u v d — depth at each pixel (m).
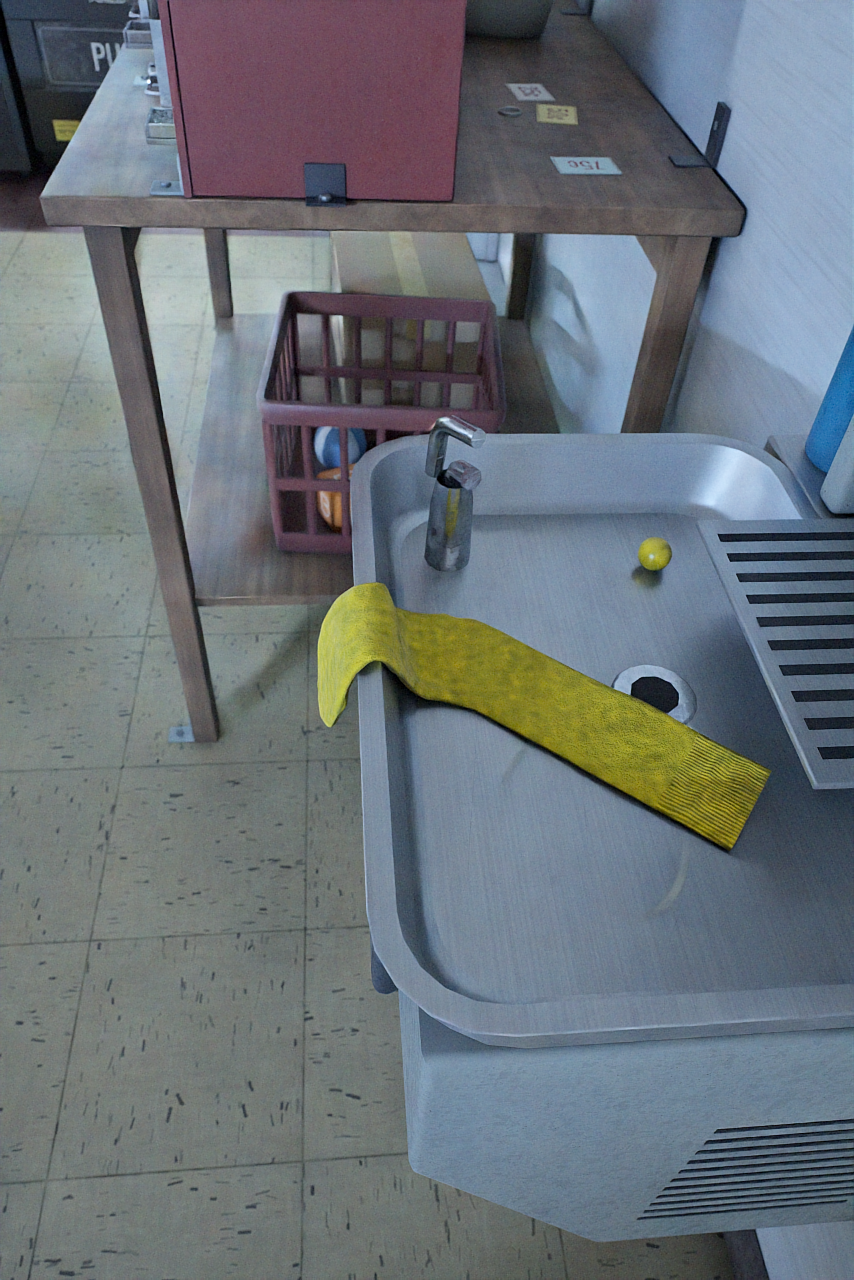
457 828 0.512
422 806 0.520
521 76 1.260
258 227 0.934
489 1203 1.104
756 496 0.696
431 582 0.652
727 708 0.583
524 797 0.528
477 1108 0.487
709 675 0.602
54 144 3.079
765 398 0.941
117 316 1.009
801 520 0.632
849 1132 0.580
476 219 0.945
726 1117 0.536
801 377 0.867
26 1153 1.117
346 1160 1.129
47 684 1.633
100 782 1.495
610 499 0.721
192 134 0.869
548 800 0.528
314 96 0.854
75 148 0.988
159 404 1.119
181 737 1.563
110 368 2.385
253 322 1.934
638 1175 0.617
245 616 1.777
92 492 2.021
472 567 0.666
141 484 1.171
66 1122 1.143
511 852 0.503
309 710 1.622
